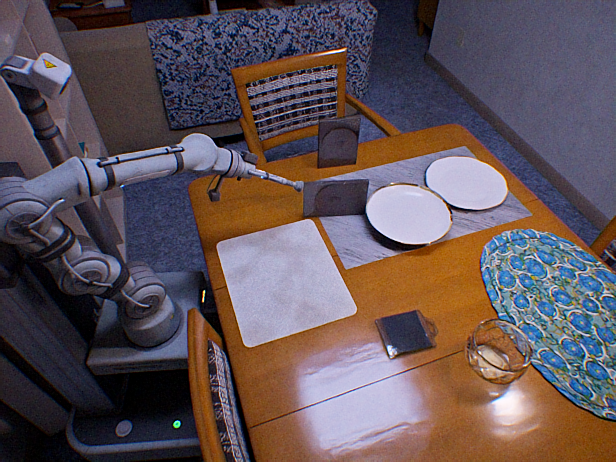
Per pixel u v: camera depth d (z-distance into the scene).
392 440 0.908
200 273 1.403
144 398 1.441
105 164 0.856
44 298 1.015
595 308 1.126
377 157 1.549
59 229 0.865
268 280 1.178
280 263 1.218
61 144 0.981
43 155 1.305
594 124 2.240
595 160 2.281
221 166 1.036
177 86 2.336
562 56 2.337
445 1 3.203
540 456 0.890
